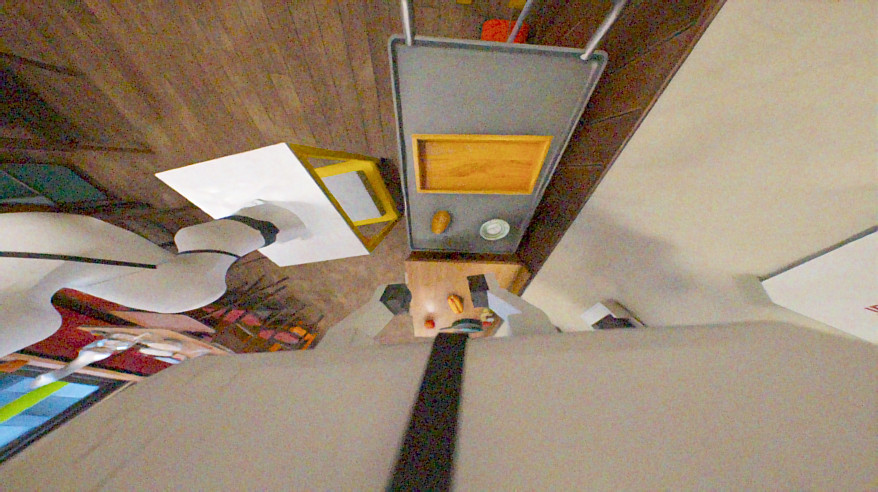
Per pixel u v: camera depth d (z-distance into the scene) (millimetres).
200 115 900
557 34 544
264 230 452
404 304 92
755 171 181
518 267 639
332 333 69
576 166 431
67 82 815
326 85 821
